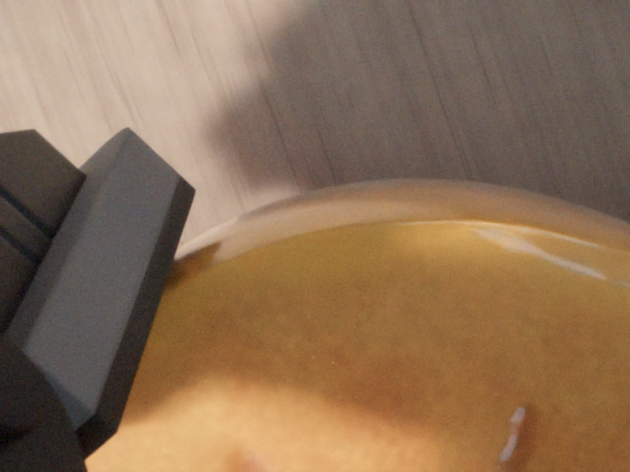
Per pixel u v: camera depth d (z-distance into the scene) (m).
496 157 0.132
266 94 0.131
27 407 0.067
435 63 0.130
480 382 0.098
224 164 0.132
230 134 0.132
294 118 0.132
